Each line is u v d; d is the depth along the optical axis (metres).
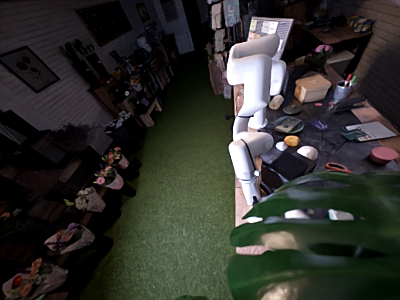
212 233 1.422
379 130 0.689
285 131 0.843
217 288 1.150
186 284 1.231
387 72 1.468
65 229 1.328
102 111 2.941
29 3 2.003
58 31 2.307
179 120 2.920
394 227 0.080
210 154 2.091
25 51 1.926
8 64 1.777
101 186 1.860
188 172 2.006
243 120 0.556
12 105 1.791
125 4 3.763
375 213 0.090
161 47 4.613
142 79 3.328
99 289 1.419
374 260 0.067
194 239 1.430
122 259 1.533
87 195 1.530
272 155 0.791
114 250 1.624
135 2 4.143
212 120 2.577
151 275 1.352
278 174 0.491
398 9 1.328
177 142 2.507
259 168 0.766
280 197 0.141
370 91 1.676
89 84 2.722
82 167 2.508
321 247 0.189
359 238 0.077
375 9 1.550
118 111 2.948
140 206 1.879
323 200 0.111
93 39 2.860
